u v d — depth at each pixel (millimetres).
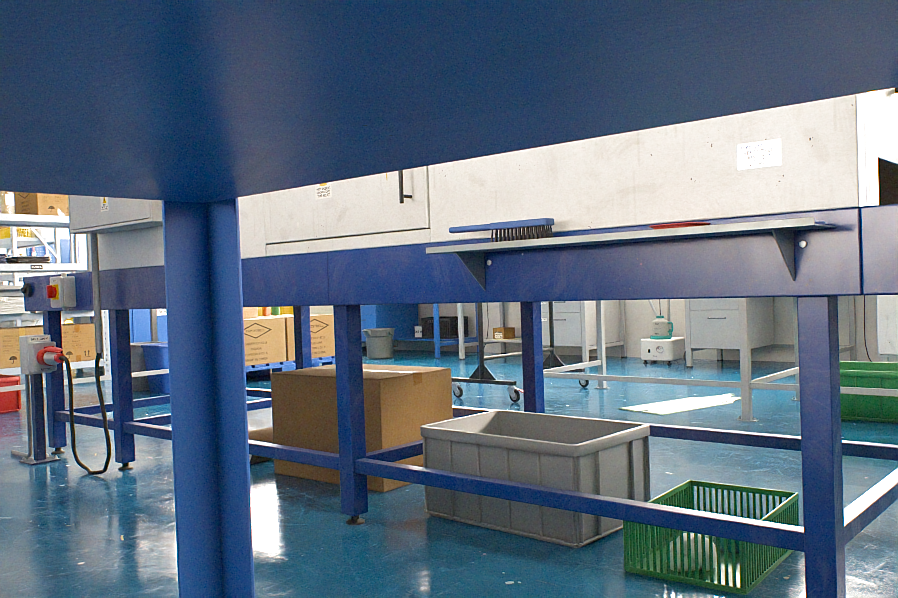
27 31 182
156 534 2496
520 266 2011
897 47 221
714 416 4233
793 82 258
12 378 5374
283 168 397
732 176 1660
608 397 5062
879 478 2847
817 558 1619
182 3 168
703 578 1908
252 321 6535
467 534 2381
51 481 3282
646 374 6207
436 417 3133
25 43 190
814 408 1612
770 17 192
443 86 246
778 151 1598
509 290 2036
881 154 1596
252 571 524
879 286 1491
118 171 387
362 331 8943
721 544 2130
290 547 2320
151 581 2085
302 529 2492
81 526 2614
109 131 294
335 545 2323
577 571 2043
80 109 258
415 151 362
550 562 2116
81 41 190
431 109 277
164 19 177
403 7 175
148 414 5061
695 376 5969
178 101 253
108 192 463
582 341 7133
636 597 1862
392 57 213
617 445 2360
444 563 2139
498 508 2396
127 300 3268
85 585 2073
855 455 2477
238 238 520
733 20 193
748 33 204
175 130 297
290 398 3200
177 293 522
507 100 268
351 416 2499
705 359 7170
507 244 1874
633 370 6513
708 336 6463
